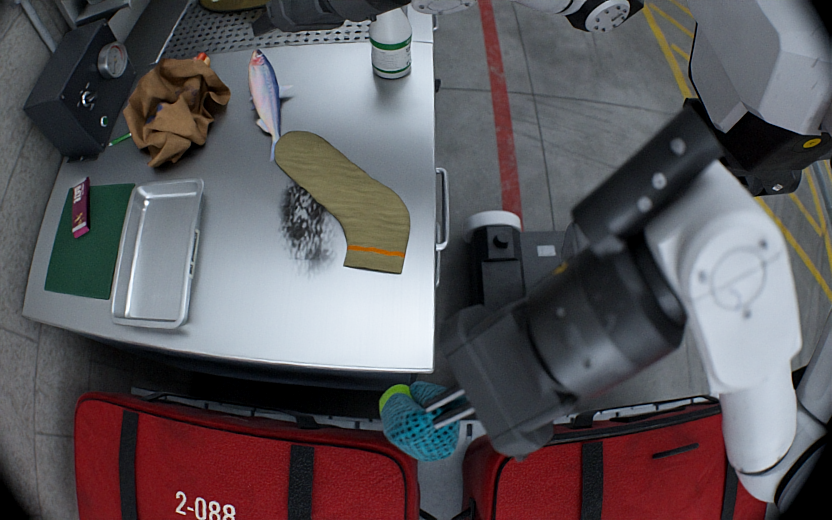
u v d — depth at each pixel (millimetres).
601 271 219
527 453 276
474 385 290
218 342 556
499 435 276
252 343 556
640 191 201
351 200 628
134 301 573
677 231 183
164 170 667
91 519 524
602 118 1809
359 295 583
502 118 1797
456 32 2017
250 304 578
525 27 2045
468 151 1731
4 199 531
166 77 676
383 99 711
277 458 610
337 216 619
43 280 587
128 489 553
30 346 595
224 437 623
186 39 804
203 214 632
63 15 583
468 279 1526
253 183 652
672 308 200
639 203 202
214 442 618
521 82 1883
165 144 625
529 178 1682
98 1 619
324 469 606
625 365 214
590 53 1983
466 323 306
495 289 1311
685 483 552
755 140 357
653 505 542
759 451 193
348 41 772
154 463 587
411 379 1059
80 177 670
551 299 243
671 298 198
